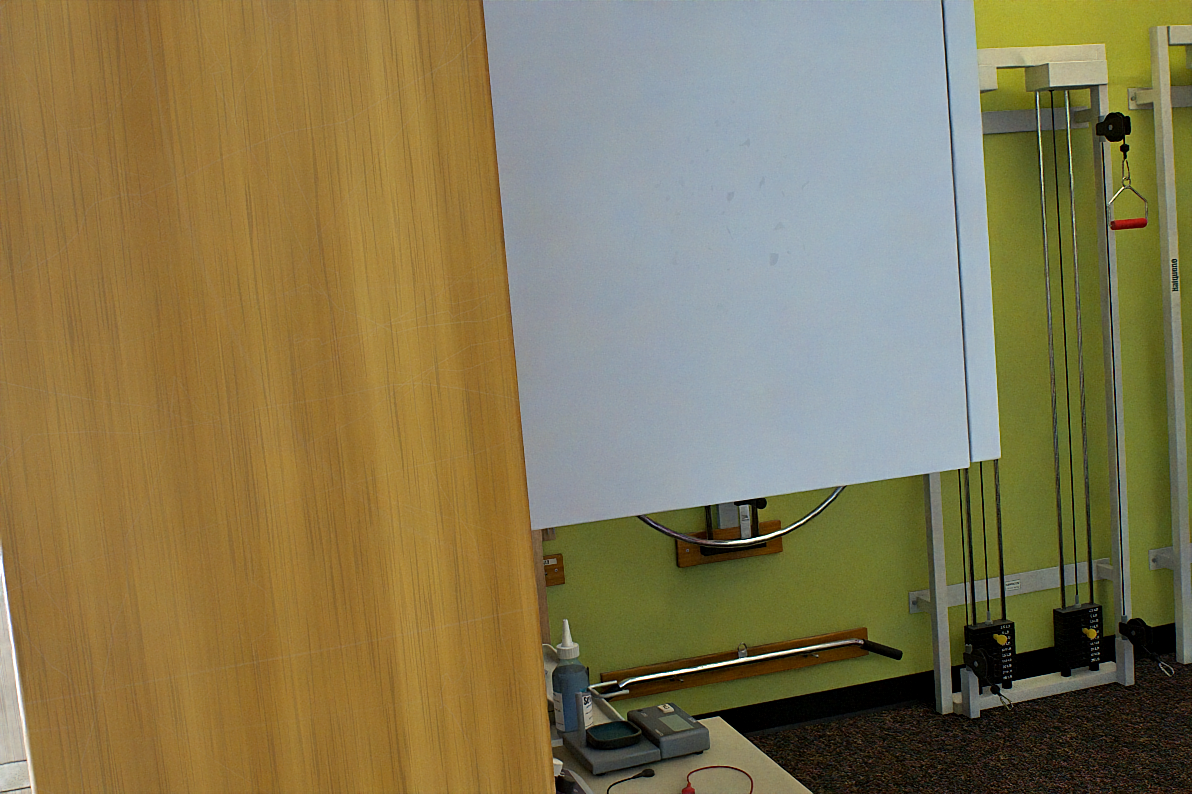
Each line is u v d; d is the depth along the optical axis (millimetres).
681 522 4158
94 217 357
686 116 657
